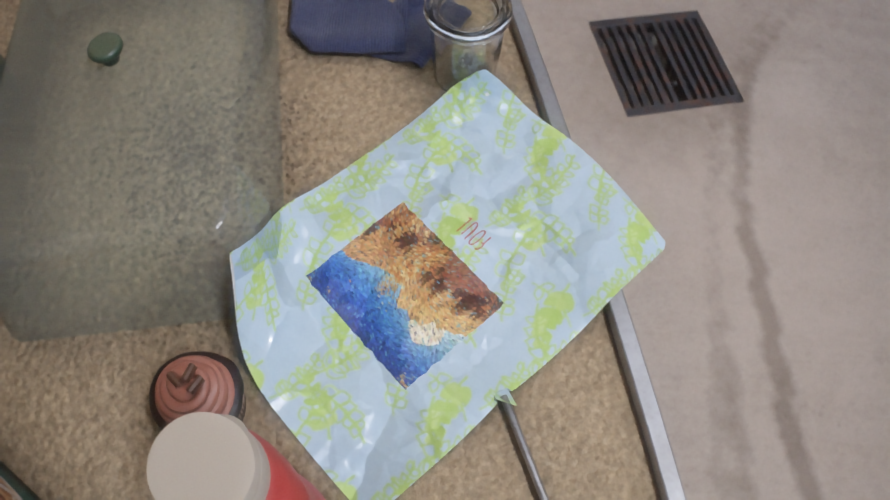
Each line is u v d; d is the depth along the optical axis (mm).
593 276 546
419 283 552
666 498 470
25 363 518
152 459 315
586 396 515
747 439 1273
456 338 533
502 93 619
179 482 310
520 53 663
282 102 634
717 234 1472
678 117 1611
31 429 494
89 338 529
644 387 505
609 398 515
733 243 1463
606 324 541
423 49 646
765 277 1428
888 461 1247
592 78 1658
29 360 519
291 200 588
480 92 619
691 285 1418
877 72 1701
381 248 565
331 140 615
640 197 1511
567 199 577
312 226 568
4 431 493
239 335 492
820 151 1578
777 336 1368
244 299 490
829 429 1279
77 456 486
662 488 475
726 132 1595
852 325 1378
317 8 673
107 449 490
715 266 1438
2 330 530
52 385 511
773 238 1470
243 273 483
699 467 1250
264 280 511
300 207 567
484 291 551
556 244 564
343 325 536
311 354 525
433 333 534
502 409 510
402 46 641
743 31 1746
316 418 503
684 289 1414
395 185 592
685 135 1588
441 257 563
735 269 1435
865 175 1550
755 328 1376
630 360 515
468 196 590
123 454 489
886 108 1646
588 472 490
